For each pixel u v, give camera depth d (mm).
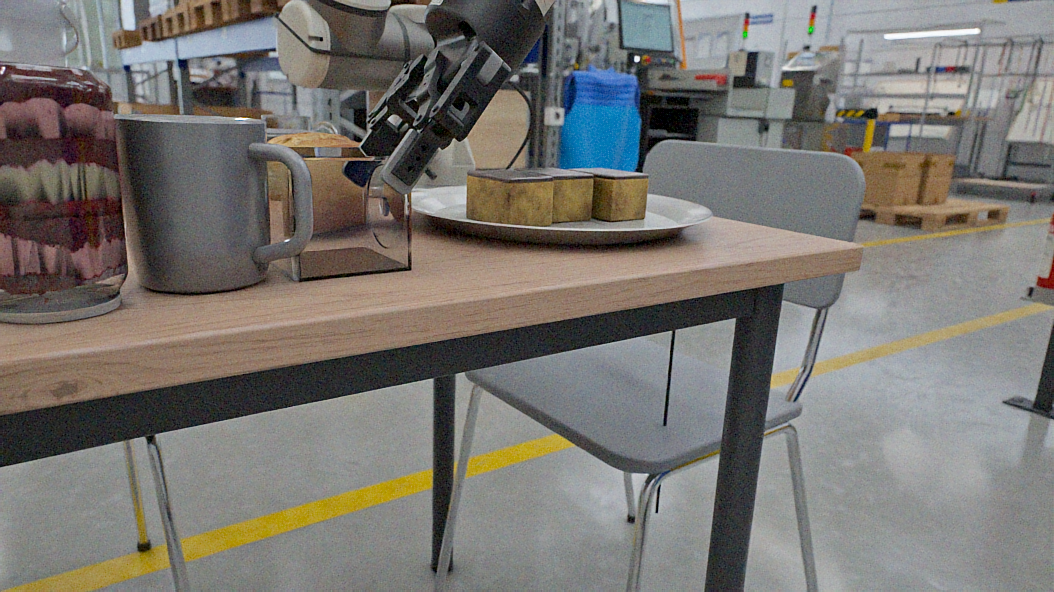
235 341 355
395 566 1360
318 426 1917
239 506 1537
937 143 11812
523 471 1725
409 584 1311
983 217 6580
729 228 719
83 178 344
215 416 409
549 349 539
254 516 1503
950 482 1768
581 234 571
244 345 358
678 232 642
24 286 339
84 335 336
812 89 6571
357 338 392
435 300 418
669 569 1384
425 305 412
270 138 828
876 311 3281
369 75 812
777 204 1080
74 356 318
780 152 1078
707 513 1581
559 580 1339
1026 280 4046
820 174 1027
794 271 607
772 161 1088
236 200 405
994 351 2783
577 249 584
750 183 1118
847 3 12783
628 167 3748
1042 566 1456
